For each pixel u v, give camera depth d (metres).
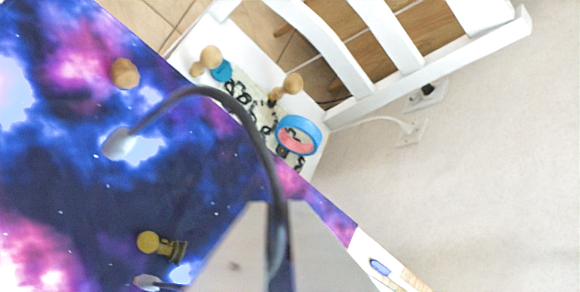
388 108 1.313
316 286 0.101
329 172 1.375
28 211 0.403
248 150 0.529
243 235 0.131
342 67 0.855
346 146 1.382
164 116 0.475
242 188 0.523
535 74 0.916
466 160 0.944
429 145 1.069
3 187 0.393
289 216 0.145
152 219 0.463
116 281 0.442
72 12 0.429
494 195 0.835
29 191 0.404
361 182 1.207
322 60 1.598
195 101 0.495
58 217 0.416
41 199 0.409
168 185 0.474
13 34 0.400
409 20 1.155
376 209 1.091
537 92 0.885
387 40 0.772
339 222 0.602
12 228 0.395
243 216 0.145
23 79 0.404
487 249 0.783
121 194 0.448
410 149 1.119
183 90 0.174
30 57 0.408
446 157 0.999
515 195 0.797
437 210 0.931
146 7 1.256
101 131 0.440
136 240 0.454
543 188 0.757
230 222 0.513
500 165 0.863
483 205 0.843
